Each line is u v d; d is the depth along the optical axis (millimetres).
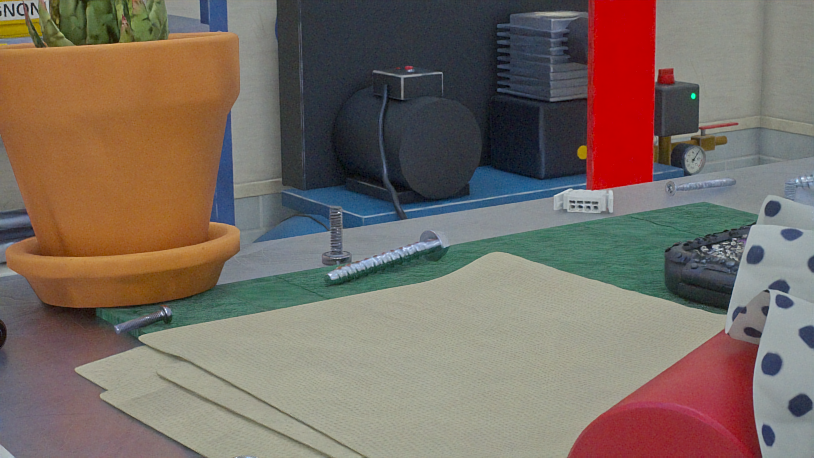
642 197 862
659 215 799
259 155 2824
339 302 641
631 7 1648
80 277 630
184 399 536
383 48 2753
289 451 486
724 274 626
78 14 639
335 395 523
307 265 727
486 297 637
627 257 716
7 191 2586
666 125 2940
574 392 523
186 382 546
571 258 716
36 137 629
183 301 654
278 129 2836
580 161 2812
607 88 1666
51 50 612
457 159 2618
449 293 648
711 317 579
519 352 566
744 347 412
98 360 585
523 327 596
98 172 628
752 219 787
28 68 617
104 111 616
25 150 636
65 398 551
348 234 786
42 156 632
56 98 615
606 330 590
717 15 3356
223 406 523
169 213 644
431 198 2628
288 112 2723
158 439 511
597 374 541
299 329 598
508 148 2836
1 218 2410
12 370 582
